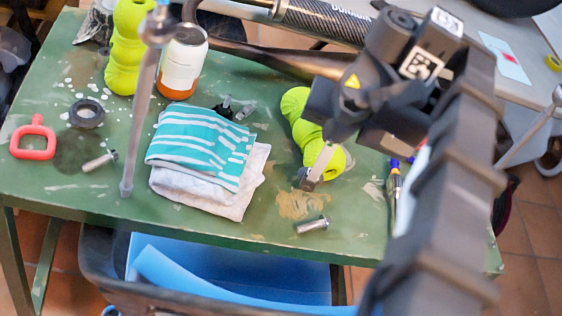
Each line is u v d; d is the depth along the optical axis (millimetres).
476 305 229
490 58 434
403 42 427
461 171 297
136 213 611
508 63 1158
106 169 637
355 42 886
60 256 1234
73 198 591
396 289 250
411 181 336
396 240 279
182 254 882
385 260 271
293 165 758
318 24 849
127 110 715
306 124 746
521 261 1831
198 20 1182
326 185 754
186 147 648
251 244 656
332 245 684
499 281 1718
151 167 665
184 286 526
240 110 781
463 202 279
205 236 638
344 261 700
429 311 216
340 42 963
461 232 261
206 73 828
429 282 229
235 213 644
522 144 736
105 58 731
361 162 815
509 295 1689
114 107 710
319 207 721
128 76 696
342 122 486
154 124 716
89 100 679
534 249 1907
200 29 715
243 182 676
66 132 651
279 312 455
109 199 610
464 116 343
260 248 665
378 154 843
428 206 287
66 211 591
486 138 336
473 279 231
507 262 1799
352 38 875
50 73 709
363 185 782
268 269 924
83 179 614
